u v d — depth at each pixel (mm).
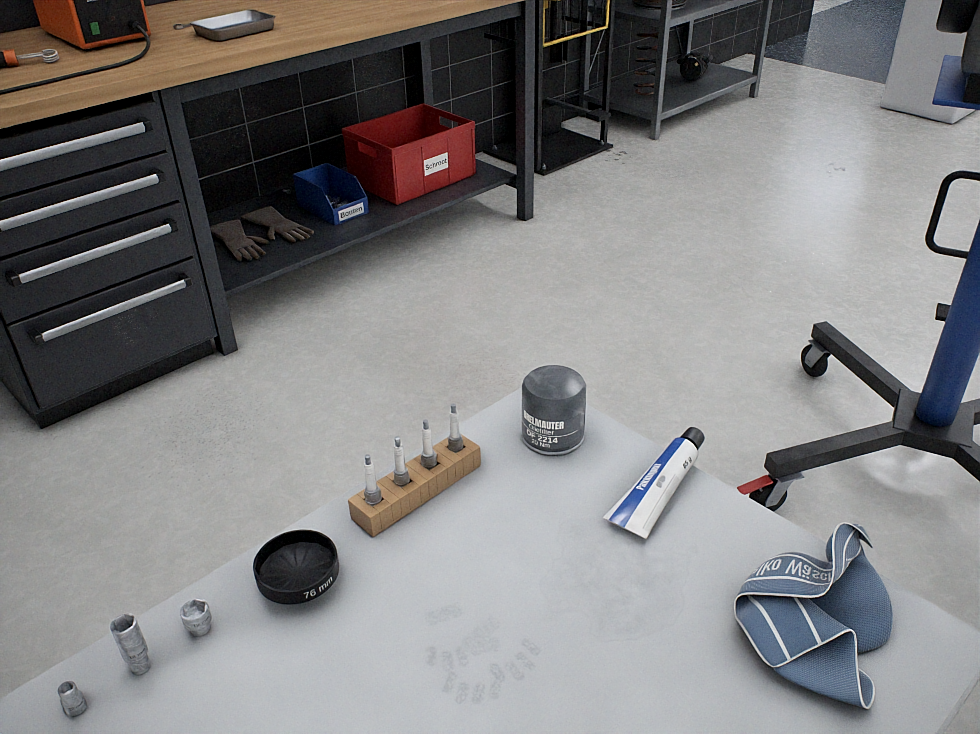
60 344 2316
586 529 928
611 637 814
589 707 755
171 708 760
